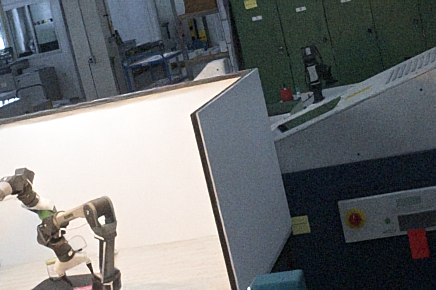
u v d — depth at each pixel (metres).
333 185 3.953
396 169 3.871
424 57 4.168
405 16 8.102
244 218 3.188
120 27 18.905
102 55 12.361
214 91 3.829
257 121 3.606
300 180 3.983
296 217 4.023
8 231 4.203
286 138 3.969
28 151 4.089
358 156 3.909
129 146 3.970
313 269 4.055
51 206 3.634
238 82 3.430
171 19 24.233
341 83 8.373
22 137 4.081
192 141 3.899
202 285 3.357
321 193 3.973
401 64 4.352
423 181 3.855
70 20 12.361
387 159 3.871
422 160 3.836
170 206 3.987
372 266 3.987
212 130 3.004
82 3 12.267
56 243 3.283
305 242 4.040
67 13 12.349
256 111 3.618
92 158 4.023
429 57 4.077
